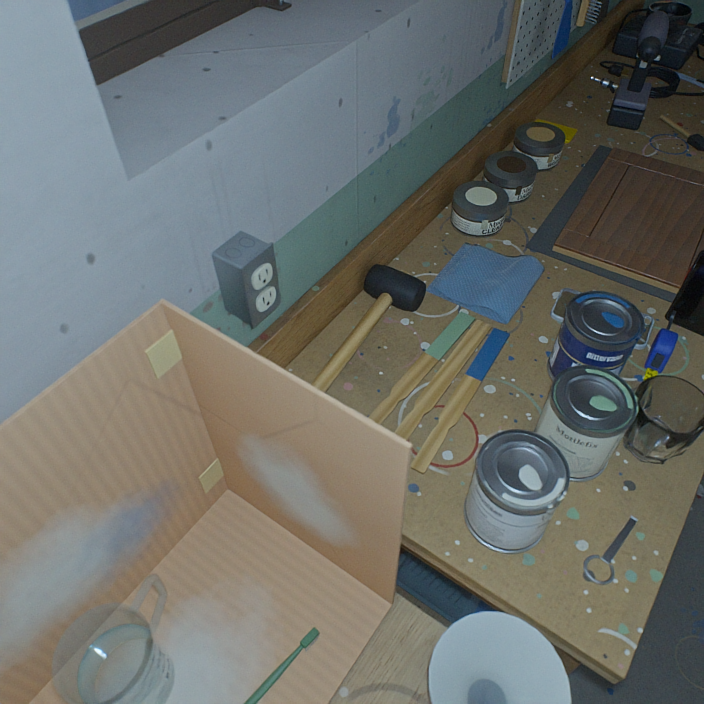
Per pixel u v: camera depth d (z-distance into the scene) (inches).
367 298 42.24
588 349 33.74
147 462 29.67
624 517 31.72
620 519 31.65
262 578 34.36
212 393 28.83
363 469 24.21
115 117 26.04
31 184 19.86
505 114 51.22
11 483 23.02
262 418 27.10
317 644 32.10
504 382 37.45
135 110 26.41
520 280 41.83
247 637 32.35
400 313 41.29
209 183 26.64
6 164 18.89
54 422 23.45
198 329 24.99
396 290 39.95
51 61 18.63
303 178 32.31
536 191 50.13
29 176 19.68
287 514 34.12
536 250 45.21
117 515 29.56
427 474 33.41
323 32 31.40
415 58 36.34
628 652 27.54
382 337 39.90
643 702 57.36
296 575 34.45
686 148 54.10
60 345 23.80
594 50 63.98
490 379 37.61
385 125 36.92
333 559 34.43
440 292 42.06
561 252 44.85
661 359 36.85
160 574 34.54
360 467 24.26
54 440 23.87
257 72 28.60
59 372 24.36
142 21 28.31
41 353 23.21
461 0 37.82
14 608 26.31
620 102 54.77
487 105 48.80
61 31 18.48
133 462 28.73
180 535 35.62
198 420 31.76
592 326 34.05
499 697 28.56
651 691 57.95
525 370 38.04
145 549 33.09
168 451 30.74
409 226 44.48
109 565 30.90
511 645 27.82
